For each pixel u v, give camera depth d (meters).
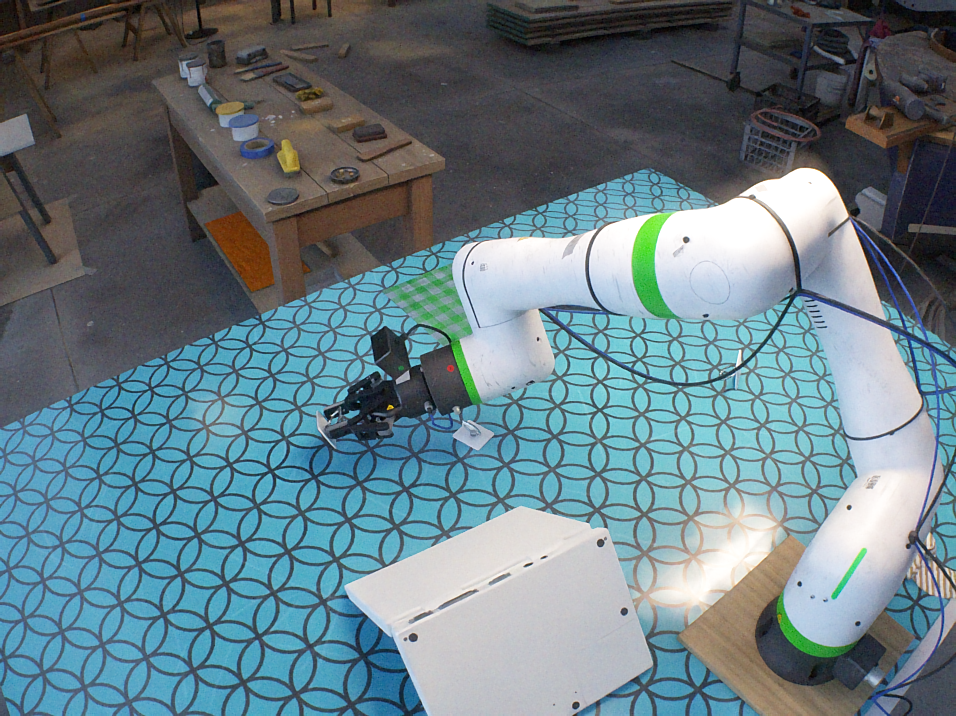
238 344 1.458
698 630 0.978
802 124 4.164
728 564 1.079
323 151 2.350
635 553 1.099
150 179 4.003
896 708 1.713
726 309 0.767
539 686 0.872
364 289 1.604
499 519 1.112
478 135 4.406
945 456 1.238
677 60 5.750
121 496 1.152
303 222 2.209
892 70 2.960
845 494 0.897
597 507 1.167
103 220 3.655
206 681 0.914
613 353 1.455
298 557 1.083
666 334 1.504
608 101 4.917
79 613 0.974
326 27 6.298
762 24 7.040
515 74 5.281
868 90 5.199
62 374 2.727
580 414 1.326
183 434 1.267
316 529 1.124
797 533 1.119
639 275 0.828
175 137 3.118
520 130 4.478
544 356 1.136
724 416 1.325
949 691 1.730
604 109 4.797
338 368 1.409
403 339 1.115
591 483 1.205
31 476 1.170
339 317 1.528
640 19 6.118
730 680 0.914
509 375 1.126
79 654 0.921
